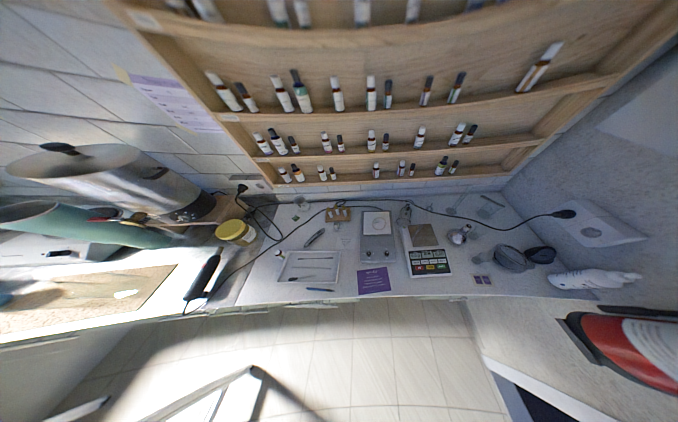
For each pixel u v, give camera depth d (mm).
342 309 1366
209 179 806
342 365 1170
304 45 372
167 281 697
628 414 621
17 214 610
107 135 648
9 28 473
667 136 427
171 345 1319
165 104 550
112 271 733
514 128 624
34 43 485
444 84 494
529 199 778
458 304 1360
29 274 752
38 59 507
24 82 549
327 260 709
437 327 1273
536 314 796
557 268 666
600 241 562
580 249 634
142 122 601
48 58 502
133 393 1208
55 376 1173
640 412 600
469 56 453
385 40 368
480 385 1110
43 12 446
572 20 437
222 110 511
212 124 589
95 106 576
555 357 758
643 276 538
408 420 1036
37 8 444
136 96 543
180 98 533
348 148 642
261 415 1084
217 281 683
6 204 949
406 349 1203
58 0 432
